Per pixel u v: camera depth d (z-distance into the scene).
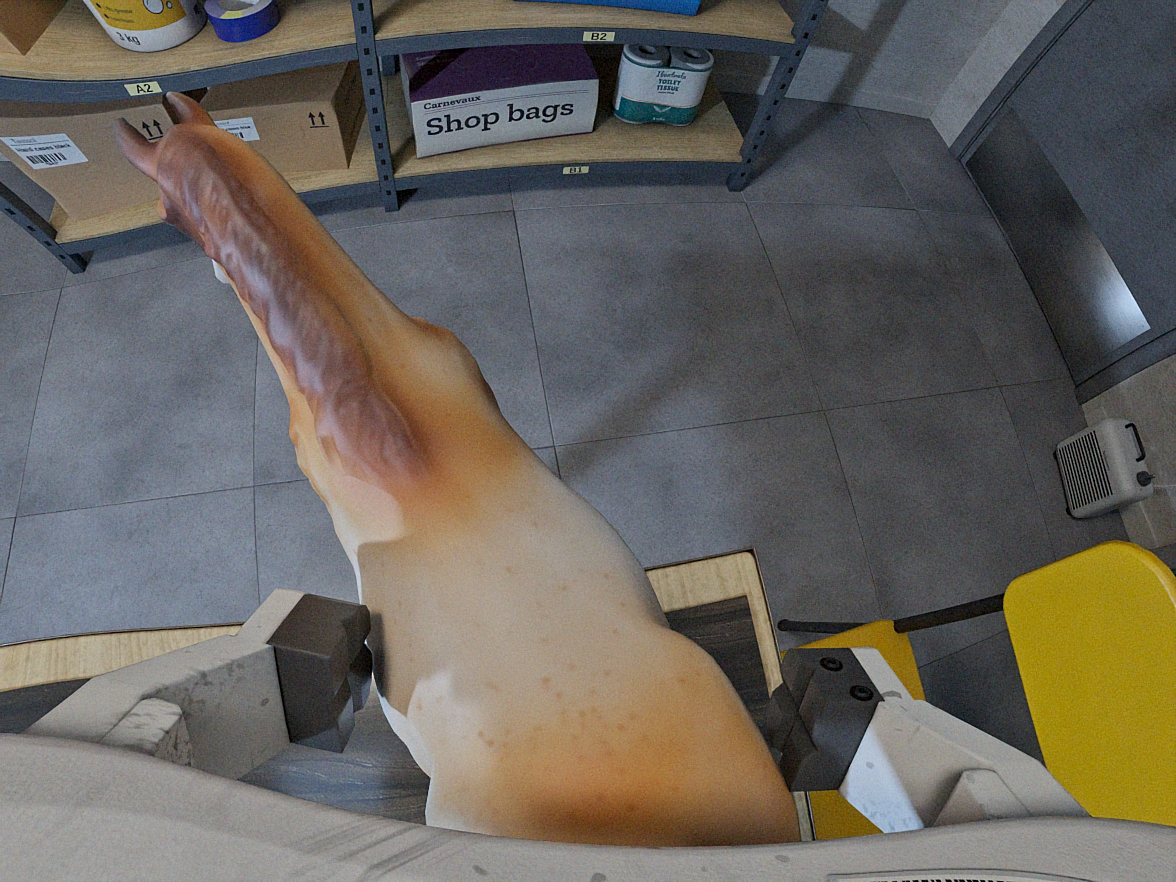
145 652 0.326
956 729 0.067
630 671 0.076
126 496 1.034
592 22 0.989
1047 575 0.479
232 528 1.055
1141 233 1.214
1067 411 1.462
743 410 1.296
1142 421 1.282
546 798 0.066
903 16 1.451
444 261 1.331
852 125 1.757
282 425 1.143
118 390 1.109
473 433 0.095
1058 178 1.412
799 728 0.083
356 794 0.318
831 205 1.580
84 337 1.139
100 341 1.142
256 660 0.068
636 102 1.347
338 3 0.944
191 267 1.244
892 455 1.310
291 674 0.072
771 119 1.295
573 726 0.070
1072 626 0.450
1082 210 1.361
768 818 0.073
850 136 1.729
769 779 0.076
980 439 1.369
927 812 0.065
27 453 1.024
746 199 1.533
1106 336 1.361
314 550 1.066
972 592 1.215
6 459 1.010
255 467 1.104
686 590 0.397
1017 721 1.112
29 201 1.251
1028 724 1.111
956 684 1.130
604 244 1.407
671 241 1.439
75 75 0.804
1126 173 1.223
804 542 1.206
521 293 1.326
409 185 1.300
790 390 1.332
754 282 1.430
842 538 1.220
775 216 1.525
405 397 0.089
